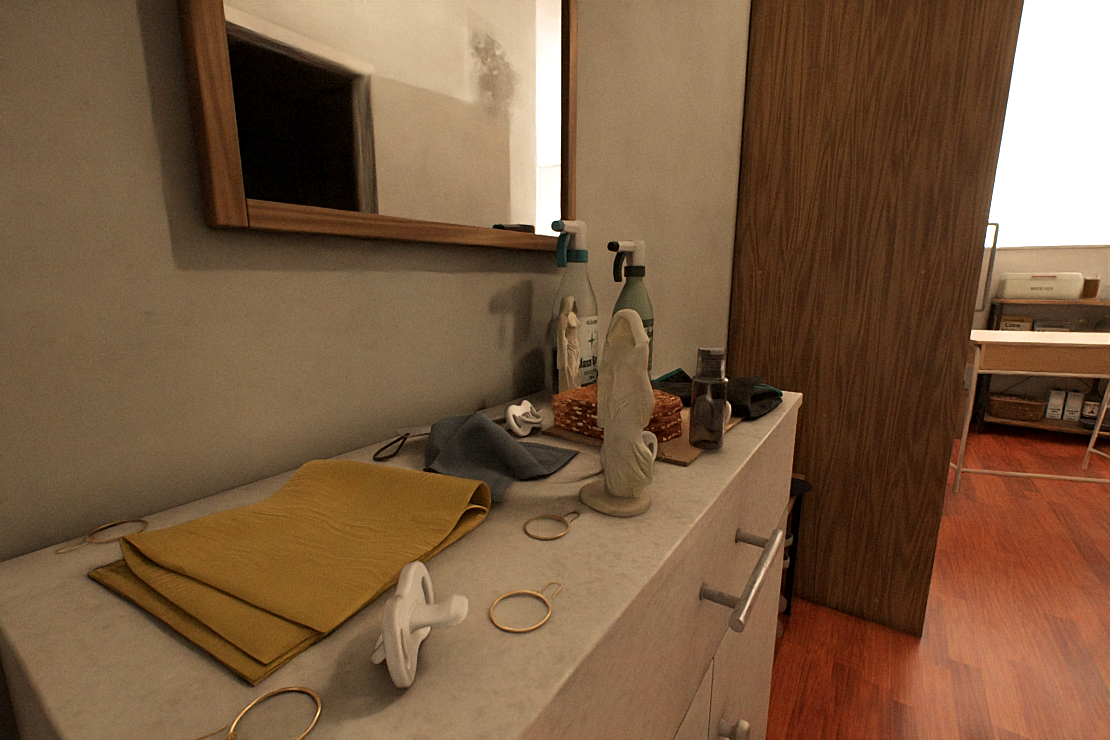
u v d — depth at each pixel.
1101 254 3.159
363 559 0.295
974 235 1.247
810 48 1.378
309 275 0.450
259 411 0.427
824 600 1.587
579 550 0.321
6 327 0.300
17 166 0.296
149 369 0.360
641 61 0.929
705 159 1.272
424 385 0.577
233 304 0.401
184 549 0.305
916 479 1.397
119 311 0.342
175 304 0.369
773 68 1.435
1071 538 2.010
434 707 0.204
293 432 0.454
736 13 1.348
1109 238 5.483
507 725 0.195
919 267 1.319
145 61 0.339
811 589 1.604
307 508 0.352
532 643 0.239
